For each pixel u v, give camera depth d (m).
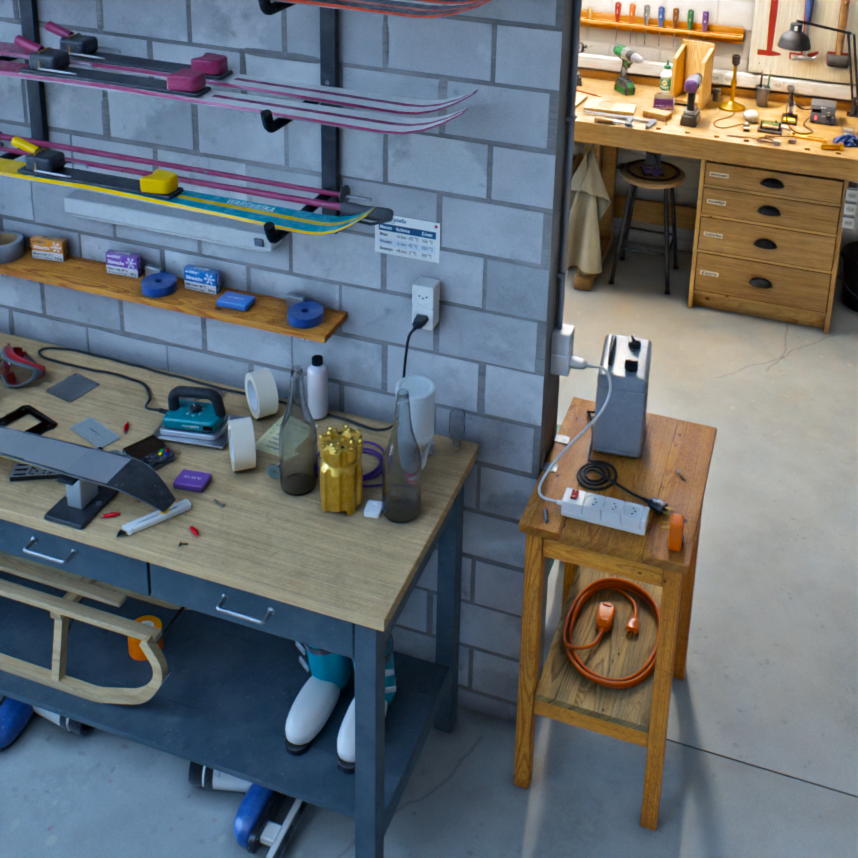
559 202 2.558
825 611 3.345
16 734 2.814
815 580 3.468
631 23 5.407
